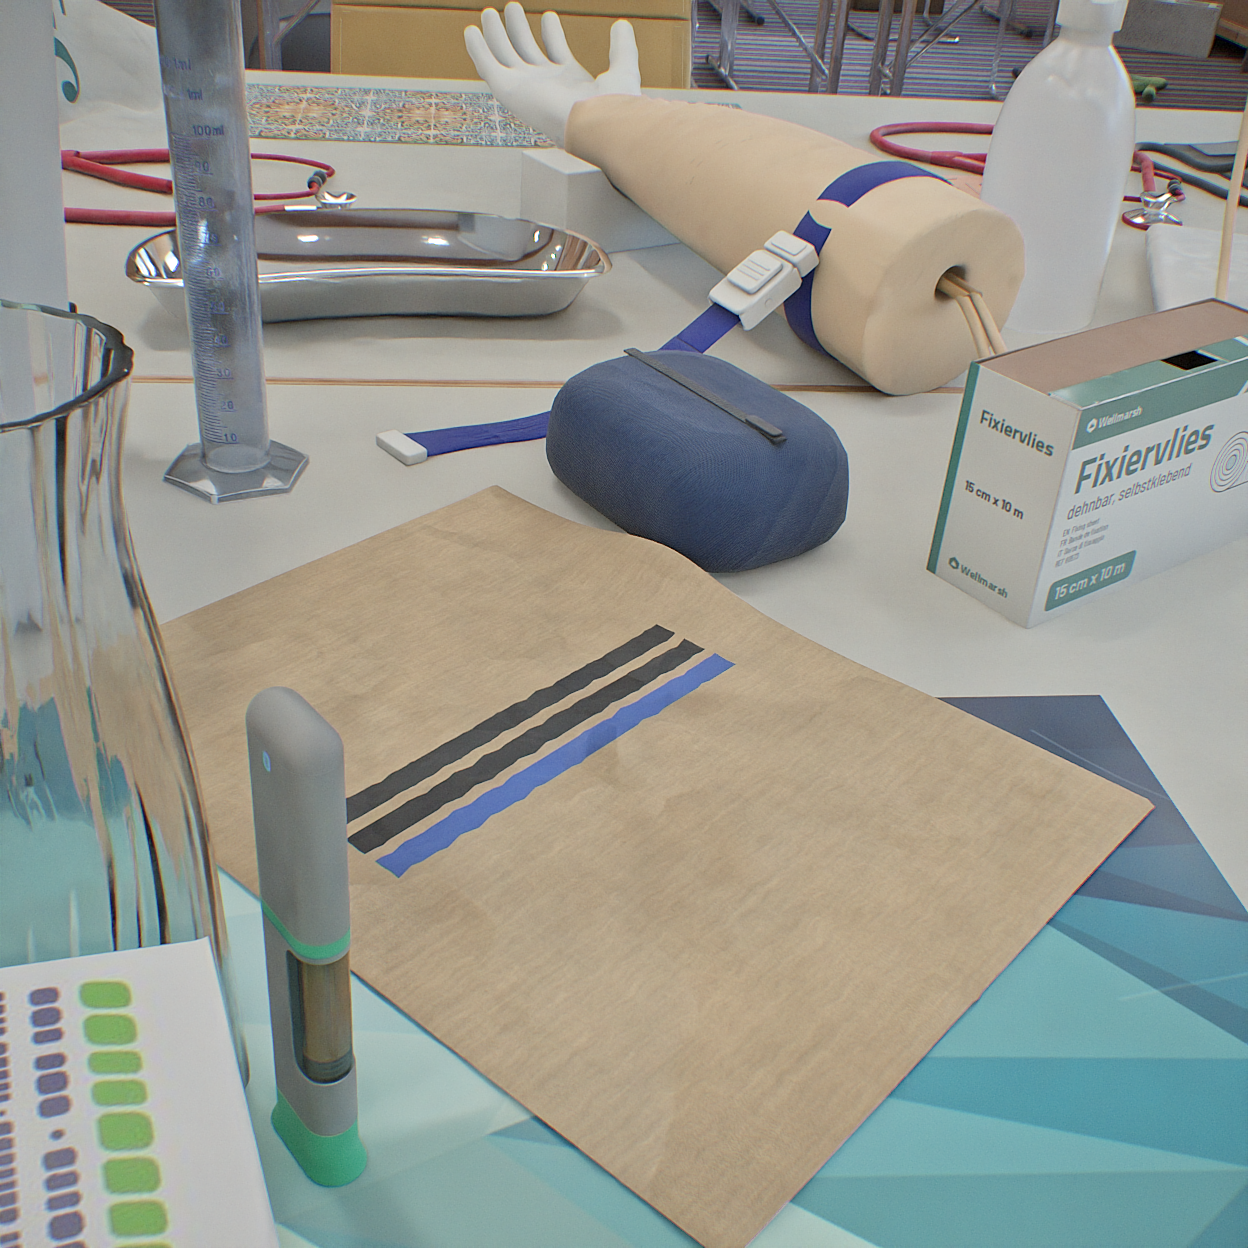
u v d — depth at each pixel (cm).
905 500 69.9
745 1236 35.0
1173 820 50.1
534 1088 38.3
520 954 42.5
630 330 86.8
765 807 49.1
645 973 42.2
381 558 61.7
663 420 61.6
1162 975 43.7
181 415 72.7
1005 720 54.6
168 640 55.4
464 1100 38.1
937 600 62.0
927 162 125.3
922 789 50.5
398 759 50.0
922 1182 36.9
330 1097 34.2
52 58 51.2
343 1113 34.7
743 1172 36.5
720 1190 36.0
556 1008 40.8
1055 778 51.4
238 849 45.4
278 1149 36.5
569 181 94.3
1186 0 604.0
